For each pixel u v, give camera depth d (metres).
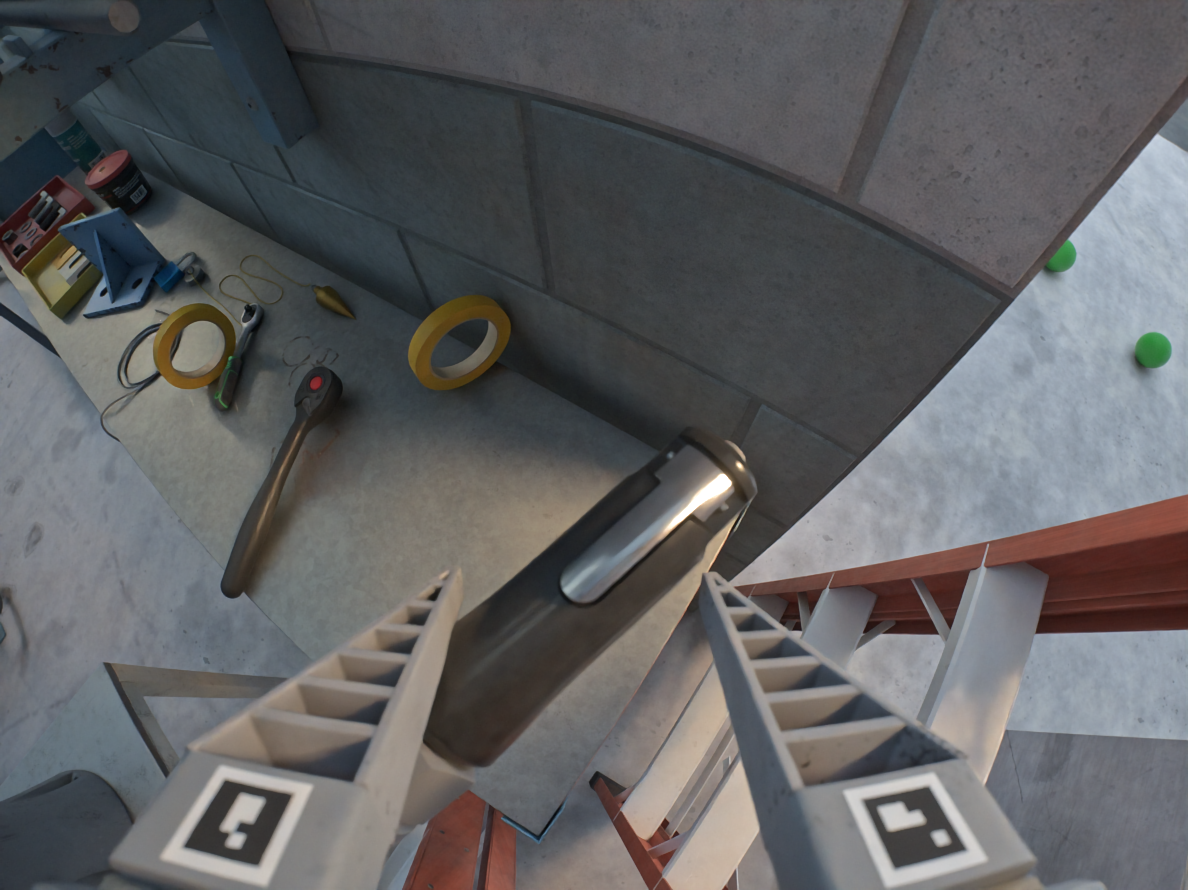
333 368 0.574
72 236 0.575
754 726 0.092
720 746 0.889
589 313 0.454
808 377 0.356
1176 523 0.238
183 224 0.712
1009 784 0.721
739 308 0.340
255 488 0.512
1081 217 0.161
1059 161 0.149
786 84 0.195
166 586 1.302
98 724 0.490
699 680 1.235
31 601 1.249
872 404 0.337
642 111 0.249
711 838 0.574
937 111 0.166
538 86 0.266
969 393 1.574
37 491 1.425
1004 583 0.408
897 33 0.152
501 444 0.532
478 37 0.252
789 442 0.436
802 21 0.166
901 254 0.233
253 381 0.570
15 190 0.914
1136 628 0.324
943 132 0.171
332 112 0.382
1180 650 1.171
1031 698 1.161
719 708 0.918
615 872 1.034
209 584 1.312
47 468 1.466
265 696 0.083
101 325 0.625
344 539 0.490
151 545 1.355
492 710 0.117
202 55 0.395
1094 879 0.453
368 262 0.620
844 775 0.087
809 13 0.162
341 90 0.350
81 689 0.507
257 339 0.596
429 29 0.260
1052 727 1.120
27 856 0.317
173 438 0.538
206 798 0.058
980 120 0.157
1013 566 0.413
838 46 0.167
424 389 0.560
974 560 0.437
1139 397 1.581
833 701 0.094
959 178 0.183
